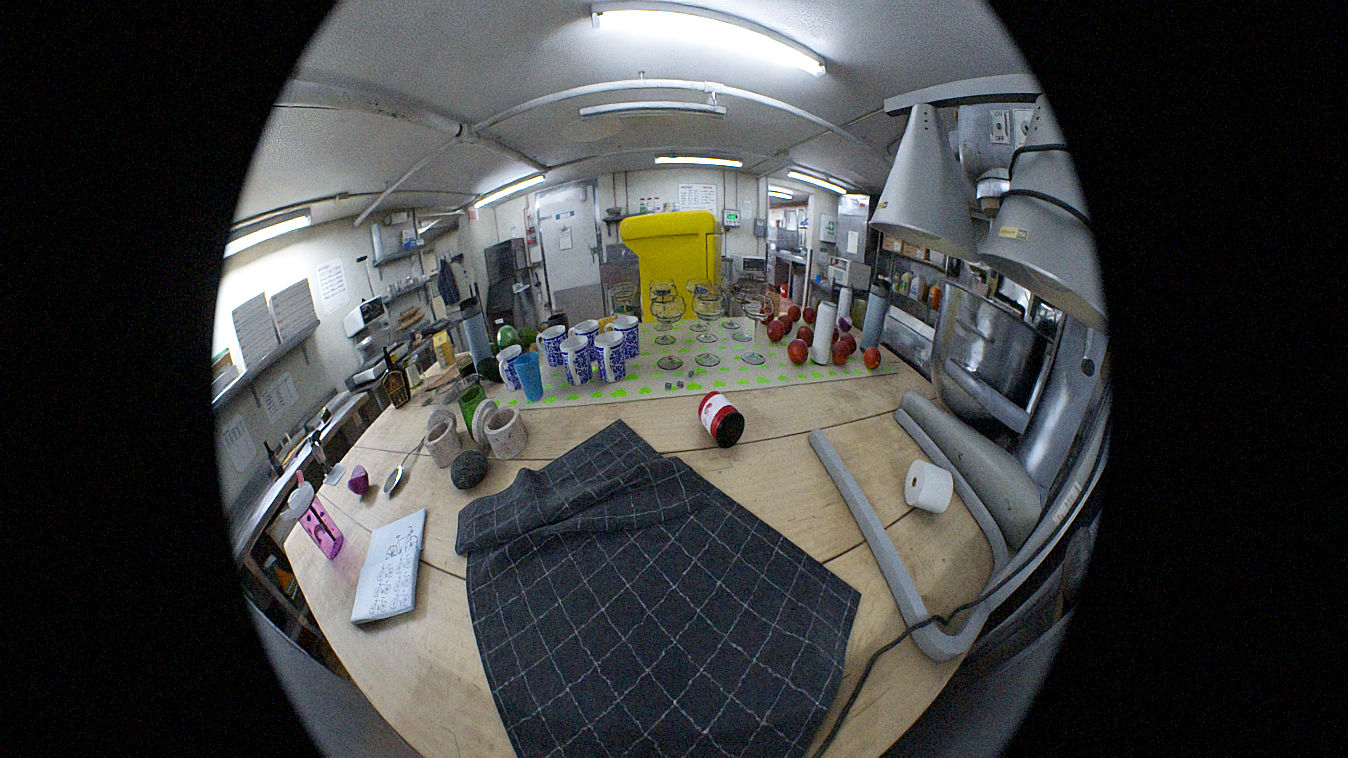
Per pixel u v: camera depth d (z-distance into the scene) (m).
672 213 1.392
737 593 0.237
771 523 0.310
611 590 0.250
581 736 0.119
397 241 1.257
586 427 0.510
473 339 0.656
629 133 1.765
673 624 0.217
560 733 0.117
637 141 1.980
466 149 1.073
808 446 0.418
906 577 0.164
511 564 0.258
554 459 0.435
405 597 0.161
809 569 0.240
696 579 0.258
